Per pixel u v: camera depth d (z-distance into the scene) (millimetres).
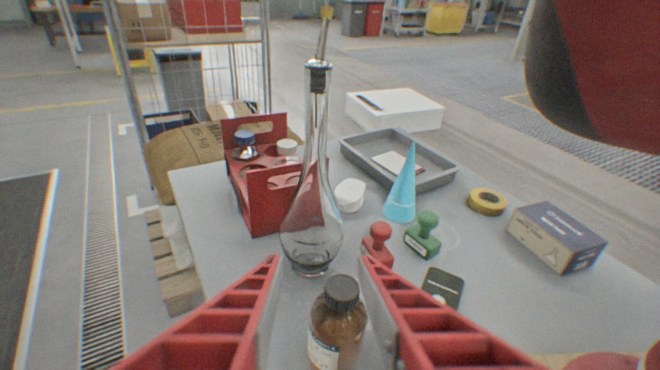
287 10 7968
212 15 1747
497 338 72
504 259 539
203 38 1684
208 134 1374
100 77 3747
